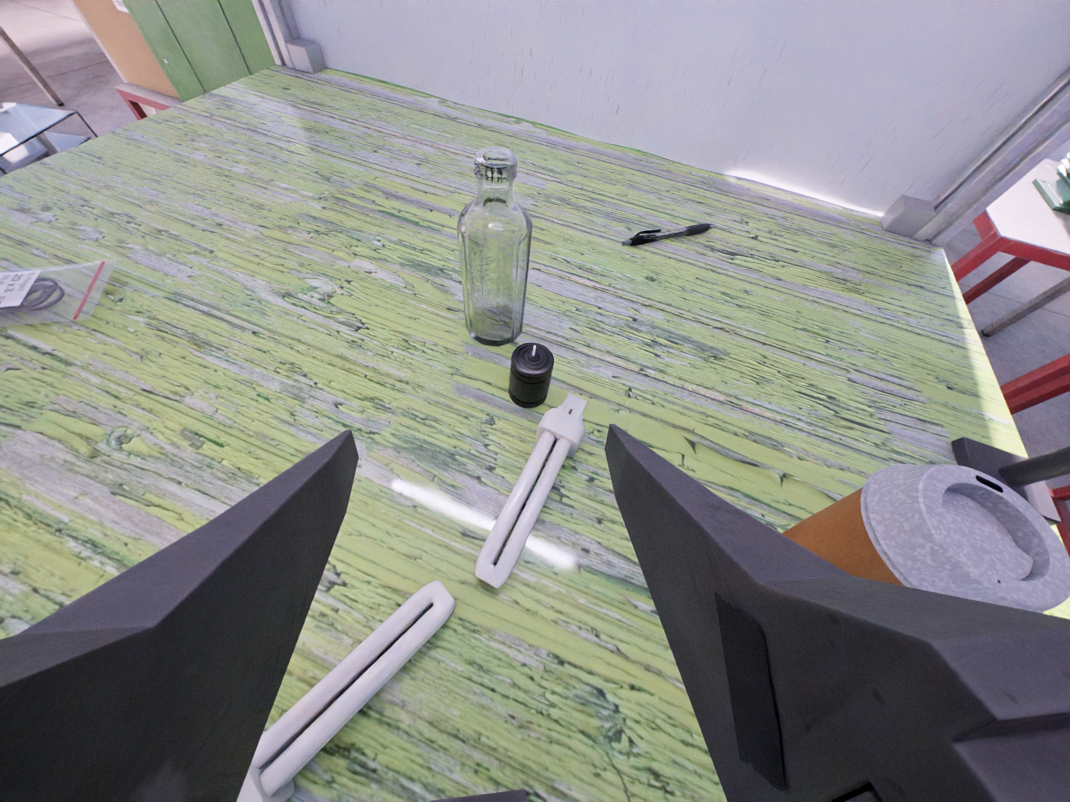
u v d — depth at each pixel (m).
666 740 0.211
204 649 0.056
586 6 0.496
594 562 0.259
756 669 0.058
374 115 0.596
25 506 0.249
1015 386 0.978
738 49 0.473
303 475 0.080
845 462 0.319
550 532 0.268
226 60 0.966
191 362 0.320
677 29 0.484
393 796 0.191
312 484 0.081
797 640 0.051
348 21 0.619
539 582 0.250
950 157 0.481
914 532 0.167
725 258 0.465
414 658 0.222
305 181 0.481
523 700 0.216
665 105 0.549
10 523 0.243
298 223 0.434
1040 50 0.394
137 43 1.251
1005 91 0.424
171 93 1.361
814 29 0.442
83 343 0.322
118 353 0.319
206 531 0.064
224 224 0.422
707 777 0.204
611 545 0.266
